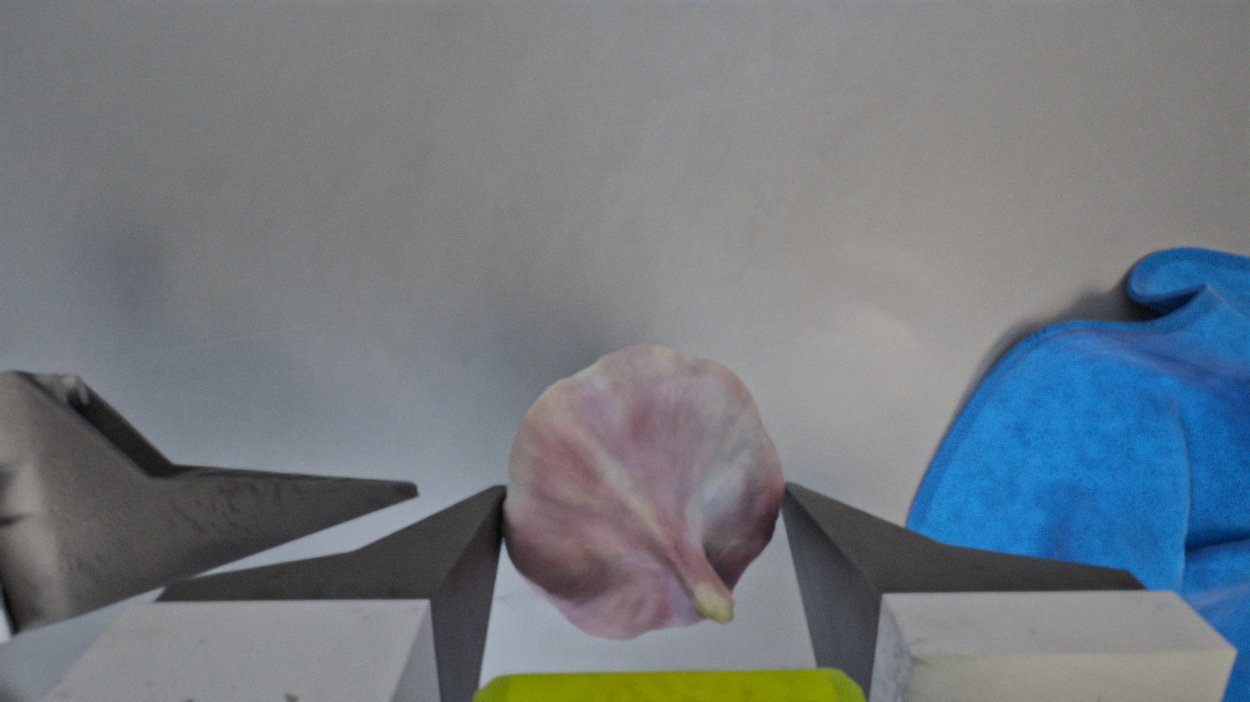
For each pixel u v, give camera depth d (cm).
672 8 26.1
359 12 27.1
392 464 28.2
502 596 28.1
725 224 26.5
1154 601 9.7
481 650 13.1
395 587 10.4
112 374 28.9
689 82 26.3
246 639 9.1
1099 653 8.8
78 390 13.3
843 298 26.3
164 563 12.1
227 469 14.5
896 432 26.4
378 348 27.9
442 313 27.6
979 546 26.2
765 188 26.3
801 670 6.9
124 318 28.7
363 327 27.9
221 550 12.6
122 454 12.0
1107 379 24.9
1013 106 25.4
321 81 27.4
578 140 26.7
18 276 29.0
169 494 12.2
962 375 26.1
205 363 28.6
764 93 26.1
